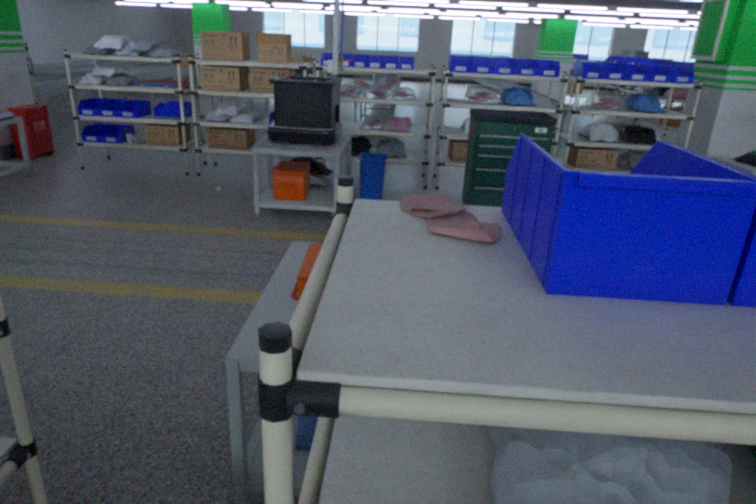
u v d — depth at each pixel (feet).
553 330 1.893
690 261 2.082
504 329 1.884
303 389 1.585
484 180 14.946
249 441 6.367
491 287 2.205
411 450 2.733
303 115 15.231
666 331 1.921
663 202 2.007
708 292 2.123
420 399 1.578
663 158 2.698
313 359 1.658
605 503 2.202
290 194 15.660
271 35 18.422
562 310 2.040
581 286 2.145
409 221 2.962
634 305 2.106
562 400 1.581
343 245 2.577
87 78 19.143
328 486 2.491
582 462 2.293
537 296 2.144
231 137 19.468
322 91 14.940
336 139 15.686
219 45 18.516
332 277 2.229
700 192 1.956
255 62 18.394
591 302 2.115
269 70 18.558
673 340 1.863
